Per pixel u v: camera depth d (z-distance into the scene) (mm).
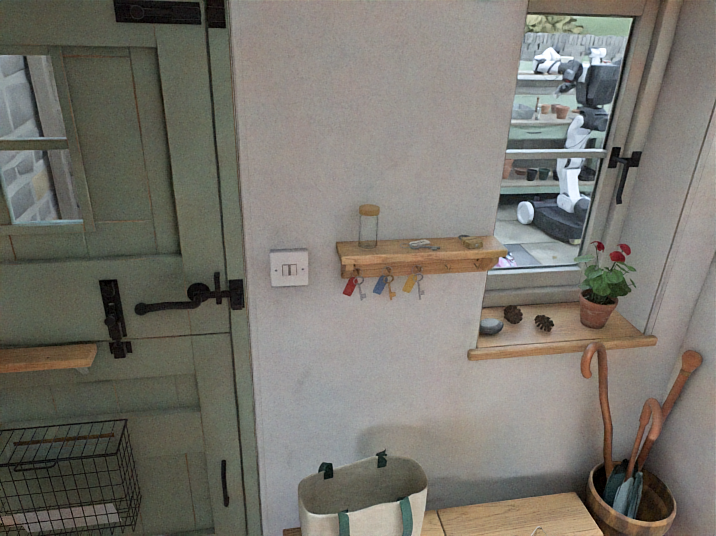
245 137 1121
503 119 1202
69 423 1347
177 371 1336
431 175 1228
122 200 1154
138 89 1066
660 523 1519
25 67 2753
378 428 1531
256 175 1158
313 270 1280
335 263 1282
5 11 954
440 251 1223
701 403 1531
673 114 1407
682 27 1364
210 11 989
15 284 1170
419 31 1089
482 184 1260
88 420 1358
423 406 1525
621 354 1572
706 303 1500
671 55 1405
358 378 1442
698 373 1538
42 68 2733
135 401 1379
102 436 1429
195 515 1586
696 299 1531
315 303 1320
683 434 1603
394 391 1483
